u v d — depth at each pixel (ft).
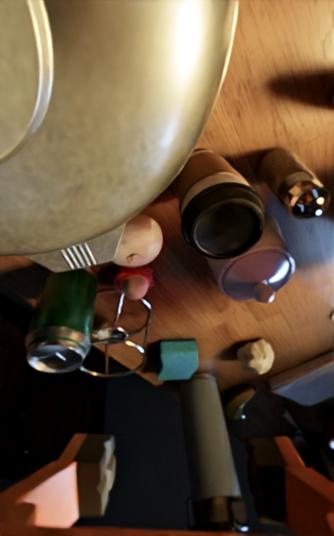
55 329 0.905
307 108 0.862
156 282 1.315
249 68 0.781
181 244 1.176
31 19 0.307
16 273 1.207
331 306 1.553
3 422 4.516
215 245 0.739
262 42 0.744
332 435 2.524
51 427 5.218
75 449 0.322
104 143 0.419
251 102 0.838
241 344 1.740
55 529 0.198
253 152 0.940
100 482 0.302
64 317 0.942
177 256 1.218
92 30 0.330
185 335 1.625
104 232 0.588
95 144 0.418
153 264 1.238
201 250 0.739
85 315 1.003
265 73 0.792
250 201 0.651
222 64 0.433
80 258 0.733
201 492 1.454
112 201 0.502
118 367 7.191
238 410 2.148
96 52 0.344
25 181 0.443
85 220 0.523
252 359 1.613
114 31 0.334
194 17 0.351
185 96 0.411
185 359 1.627
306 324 1.652
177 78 0.388
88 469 0.303
